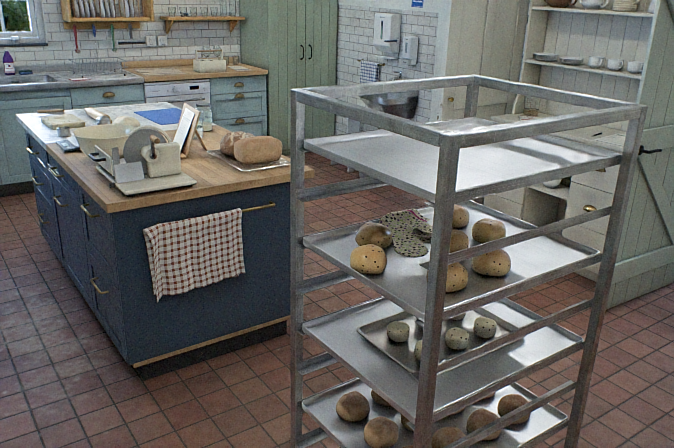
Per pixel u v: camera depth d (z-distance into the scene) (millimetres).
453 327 1598
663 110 3236
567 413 2708
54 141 3228
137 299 2638
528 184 1194
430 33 5281
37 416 2582
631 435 2588
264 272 2983
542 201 4371
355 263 1331
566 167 1250
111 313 2830
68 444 2435
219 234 2703
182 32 6007
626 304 3664
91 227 2834
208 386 2806
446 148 1006
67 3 5132
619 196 1378
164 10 5844
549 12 4272
